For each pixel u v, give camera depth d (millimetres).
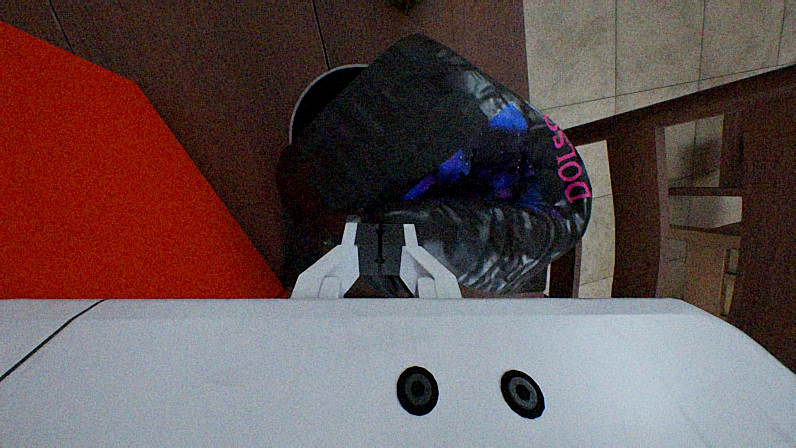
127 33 200
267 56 216
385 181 183
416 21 227
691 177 1187
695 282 1030
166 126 214
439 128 178
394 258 95
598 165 1103
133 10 197
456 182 217
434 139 180
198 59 210
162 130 206
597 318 60
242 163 231
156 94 211
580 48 987
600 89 1033
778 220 229
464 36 235
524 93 254
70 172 124
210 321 52
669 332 58
